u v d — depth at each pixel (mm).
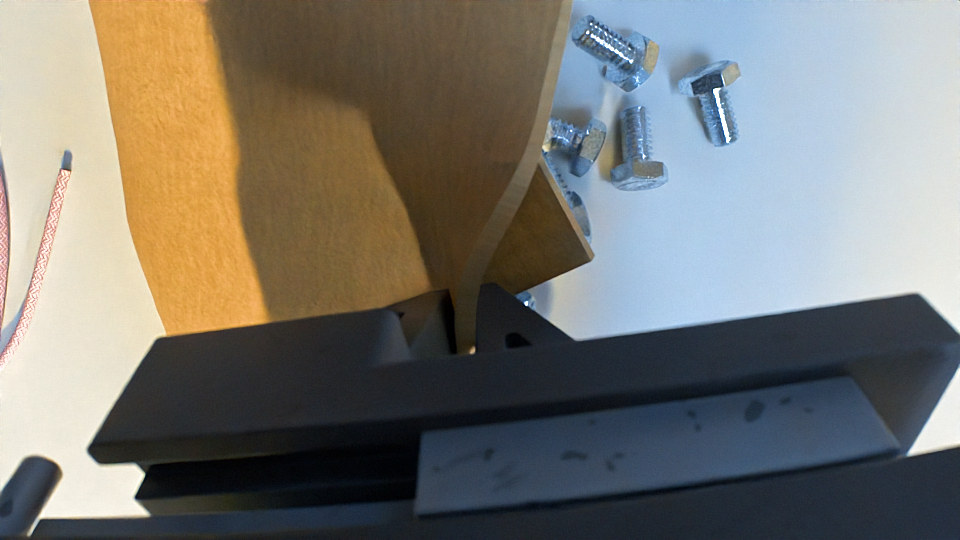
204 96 98
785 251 145
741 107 139
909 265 147
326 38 89
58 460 143
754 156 141
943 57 140
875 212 145
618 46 123
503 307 97
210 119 100
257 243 108
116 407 53
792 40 138
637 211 142
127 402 53
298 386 51
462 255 88
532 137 76
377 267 110
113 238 136
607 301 144
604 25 120
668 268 144
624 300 144
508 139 78
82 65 131
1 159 132
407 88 88
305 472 55
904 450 53
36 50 129
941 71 140
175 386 54
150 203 108
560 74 136
